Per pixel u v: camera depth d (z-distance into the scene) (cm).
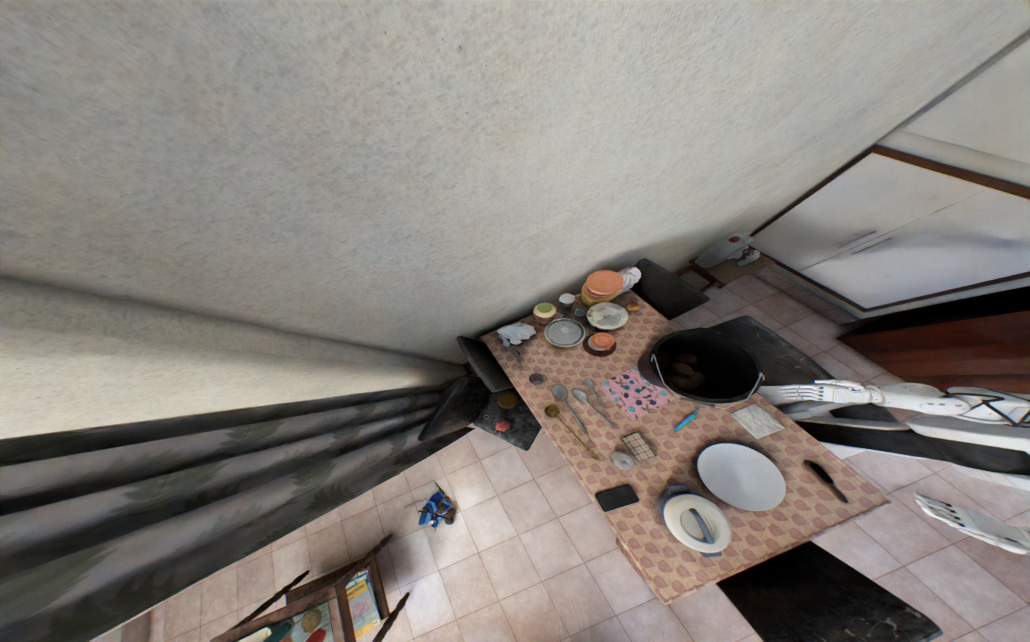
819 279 147.7
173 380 46.3
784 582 64.5
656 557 72.6
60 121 20.5
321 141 28.6
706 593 114.7
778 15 36.6
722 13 33.3
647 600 117.2
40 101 19.3
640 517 77.3
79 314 31.5
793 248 148.6
